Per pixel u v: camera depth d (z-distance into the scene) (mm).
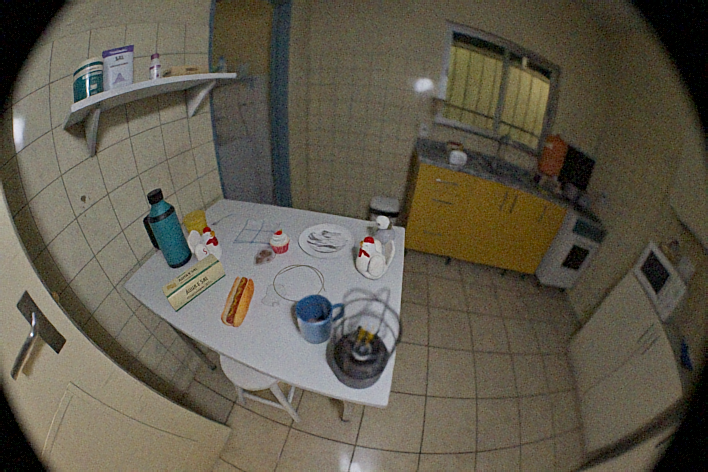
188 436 449
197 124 732
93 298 371
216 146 911
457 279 1722
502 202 1360
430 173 1401
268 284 604
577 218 1138
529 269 1606
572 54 679
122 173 445
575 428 552
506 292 1609
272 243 687
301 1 974
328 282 630
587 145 1134
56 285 212
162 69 425
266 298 564
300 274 647
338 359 378
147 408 312
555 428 628
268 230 805
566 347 1093
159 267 600
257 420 818
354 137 1868
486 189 1346
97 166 332
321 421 864
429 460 689
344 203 2310
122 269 510
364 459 715
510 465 554
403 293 1581
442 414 888
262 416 840
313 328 422
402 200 2135
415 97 1524
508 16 769
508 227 1455
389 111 1654
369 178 2080
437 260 1906
